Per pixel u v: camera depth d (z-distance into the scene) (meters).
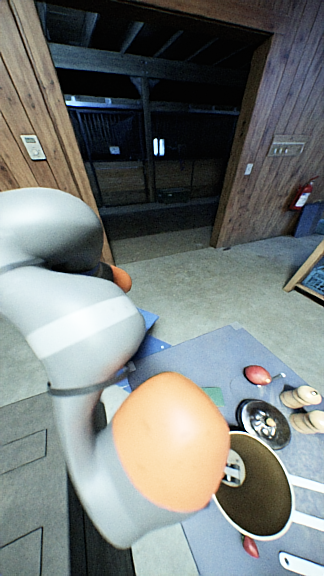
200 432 0.163
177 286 1.921
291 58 1.369
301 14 1.217
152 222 3.749
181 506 0.149
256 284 1.926
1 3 0.835
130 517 0.151
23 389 1.095
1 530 0.381
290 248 2.629
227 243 2.697
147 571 0.610
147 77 3.436
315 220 2.933
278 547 0.350
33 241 0.227
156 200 5.297
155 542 0.655
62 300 0.191
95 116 5.889
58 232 0.237
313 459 0.449
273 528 0.296
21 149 1.201
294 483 0.412
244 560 0.339
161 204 5.086
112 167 4.242
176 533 0.670
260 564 0.336
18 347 1.337
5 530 0.381
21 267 0.215
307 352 1.264
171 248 2.698
